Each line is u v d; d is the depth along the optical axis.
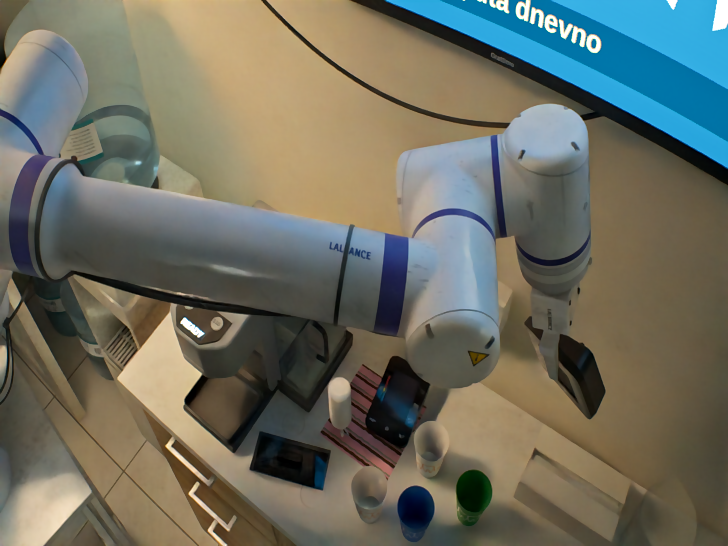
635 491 1.159
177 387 1.317
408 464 1.214
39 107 0.685
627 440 1.135
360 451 1.230
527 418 1.260
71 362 2.384
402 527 1.097
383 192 1.177
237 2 1.120
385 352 1.356
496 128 0.930
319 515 1.162
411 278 0.618
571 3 0.677
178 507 2.063
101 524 1.223
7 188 0.597
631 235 0.879
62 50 0.735
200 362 1.089
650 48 0.645
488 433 1.245
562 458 1.143
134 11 1.340
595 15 0.667
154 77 1.445
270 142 1.308
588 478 1.118
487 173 0.683
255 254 0.614
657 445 1.088
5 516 1.119
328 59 0.996
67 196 0.614
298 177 1.317
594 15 0.667
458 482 1.105
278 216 0.637
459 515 1.127
